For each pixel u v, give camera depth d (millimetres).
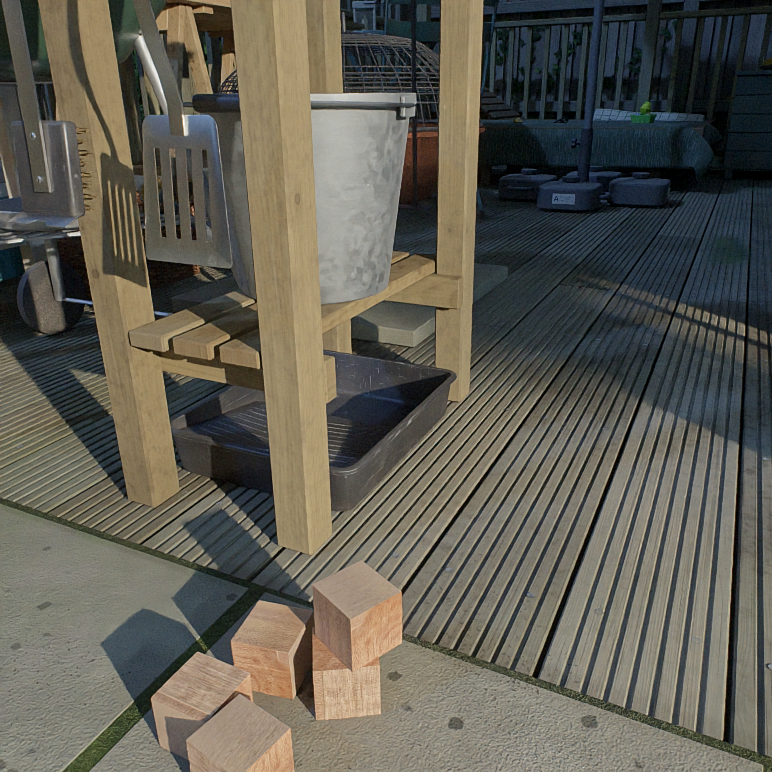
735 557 751
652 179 2965
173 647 606
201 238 559
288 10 543
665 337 1449
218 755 448
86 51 632
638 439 964
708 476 872
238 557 726
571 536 754
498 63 5012
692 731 521
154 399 782
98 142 659
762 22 4268
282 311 628
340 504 794
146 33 501
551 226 2546
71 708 546
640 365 1236
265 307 635
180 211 561
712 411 1046
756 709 542
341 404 1078
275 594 670
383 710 541
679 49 4226
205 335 709
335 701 528
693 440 959
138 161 2741
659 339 1358
